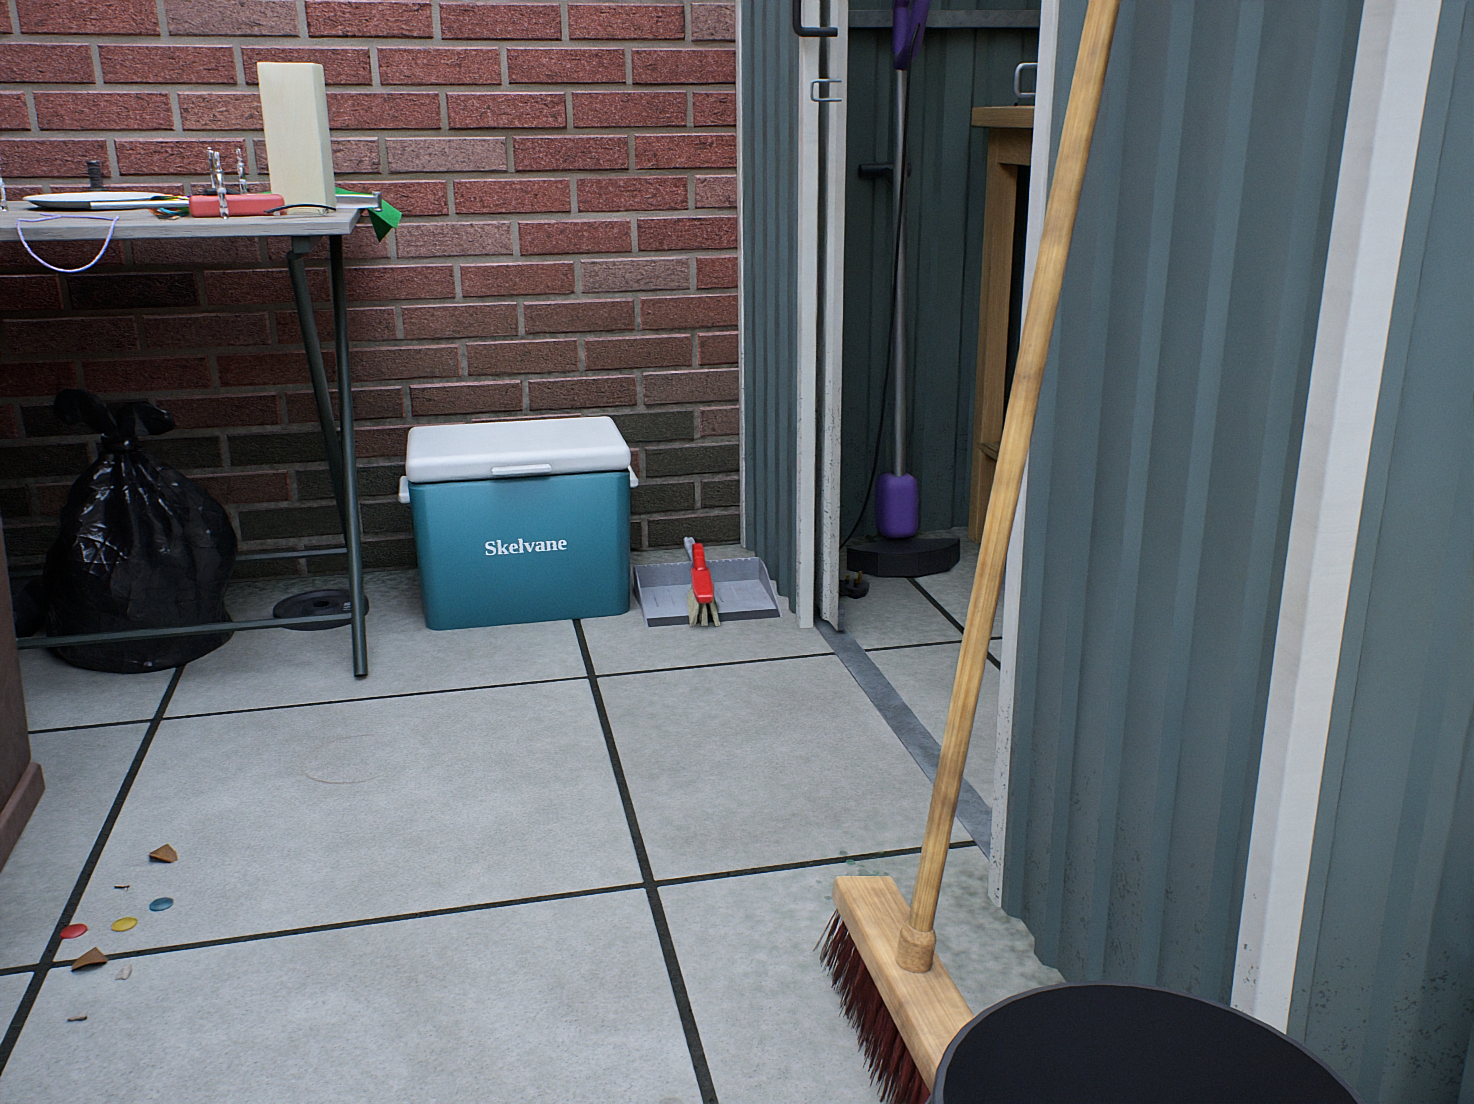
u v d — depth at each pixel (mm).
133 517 2059
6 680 1684
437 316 2496
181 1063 1280
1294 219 899
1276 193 934
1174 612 1088
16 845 1662
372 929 1480
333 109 2349
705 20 2434
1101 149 1148
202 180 2346
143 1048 1301
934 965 1238
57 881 1584
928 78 2546
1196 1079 979
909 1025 1158
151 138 2308
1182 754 1116
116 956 1445
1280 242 914
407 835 1668
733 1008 1345
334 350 2479
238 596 2493
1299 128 886
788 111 2187
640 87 2453
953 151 2589
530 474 2262
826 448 2228
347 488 2196
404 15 2327
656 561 2663
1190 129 1034
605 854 1621
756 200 2413
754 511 2625
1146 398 1118
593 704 2026
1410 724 980
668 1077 1251
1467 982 1075
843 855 1616
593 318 2560
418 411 2544
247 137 2340
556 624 2342
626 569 2362
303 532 2573
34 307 2347
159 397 2442
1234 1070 960
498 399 2569
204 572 2196
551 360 2569
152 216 1944
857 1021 1325
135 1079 1261
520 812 1719
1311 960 1016
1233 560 998
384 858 1618
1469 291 877
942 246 2644
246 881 1575
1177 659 1098
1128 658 1191
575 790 1772
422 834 1670
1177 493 1068
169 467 2139
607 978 1392
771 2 2221
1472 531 925
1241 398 993
